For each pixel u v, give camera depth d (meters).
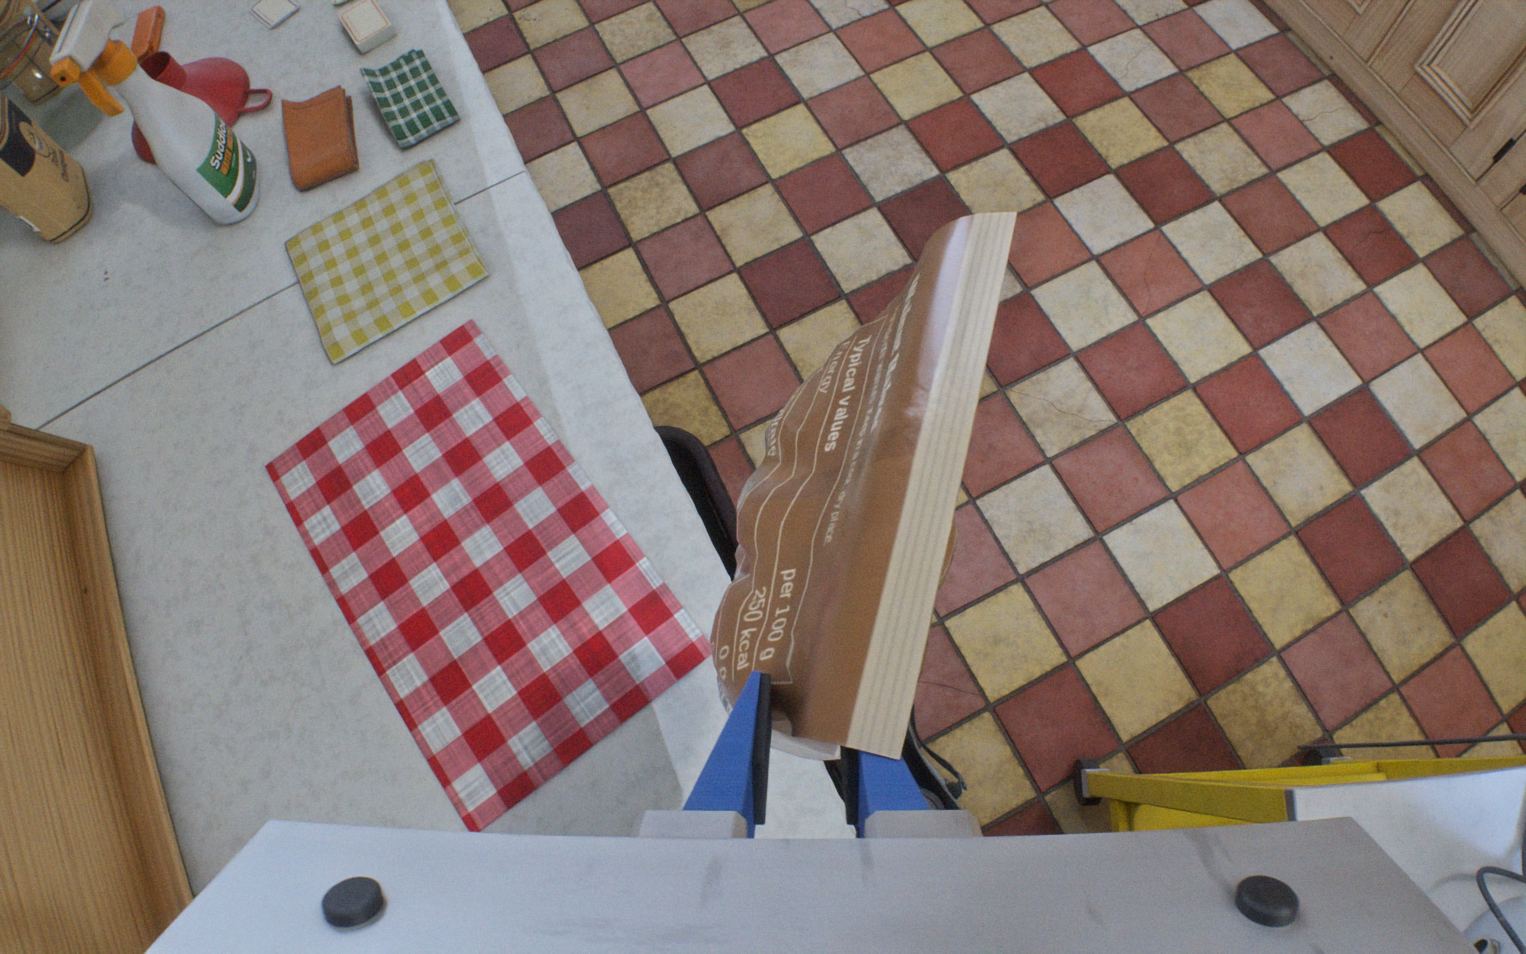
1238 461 1.366
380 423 0.612
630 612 0.555
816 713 0.138
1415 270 1.464
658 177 1.619
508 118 1.695
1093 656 1.277
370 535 0.584
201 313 0.660
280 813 0.525
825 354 1.472
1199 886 0.078
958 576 1.330
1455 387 1.384
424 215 0.668
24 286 0.689
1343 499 1.335
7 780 0.449
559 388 0.615
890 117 1.635
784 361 1.473
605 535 0.574
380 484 0.596
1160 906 0.076
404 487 0.594
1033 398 1.422
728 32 1.736
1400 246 1.483
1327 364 1.412
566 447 0.599
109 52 0.521
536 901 0.079
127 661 0.547
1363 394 1.391
